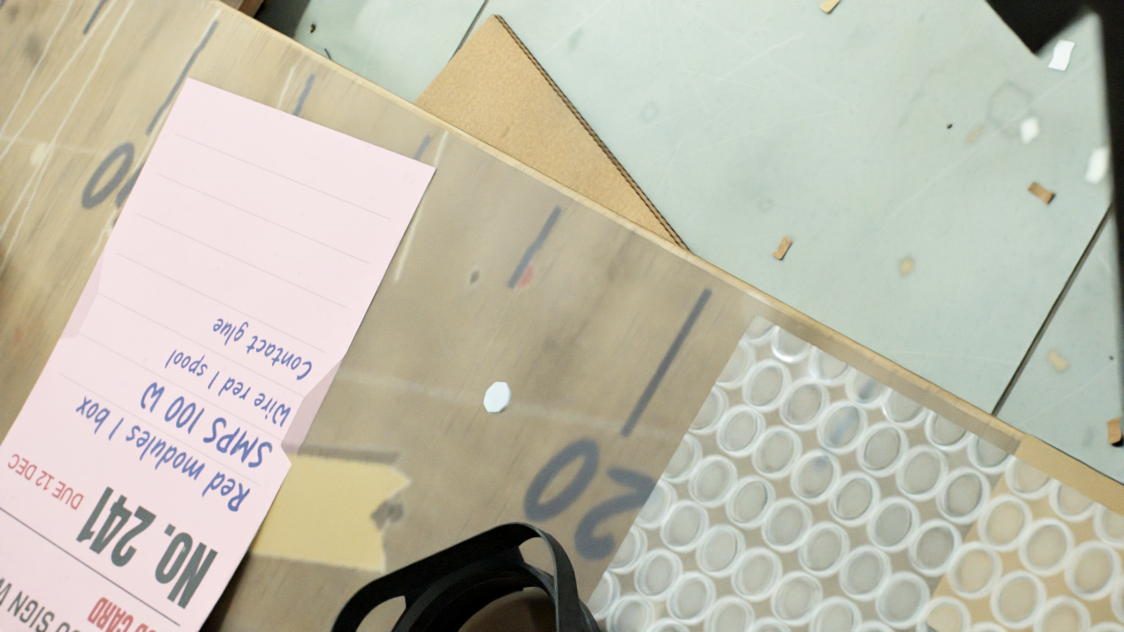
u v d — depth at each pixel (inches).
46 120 28.42
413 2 75.18
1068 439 56.24
